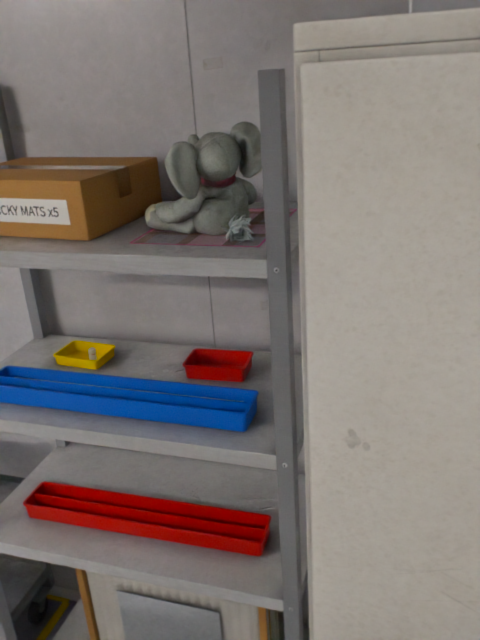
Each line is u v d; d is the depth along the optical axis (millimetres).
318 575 969
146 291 1697
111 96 1509
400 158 692
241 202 1192
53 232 1259
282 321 1079
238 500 1660
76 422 1359
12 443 2095
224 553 1484
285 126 973
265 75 927
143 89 1478
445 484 837
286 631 1374
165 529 1515
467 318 739
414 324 762
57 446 1955
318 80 686
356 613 976
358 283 764
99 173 1259
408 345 775
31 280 1733
